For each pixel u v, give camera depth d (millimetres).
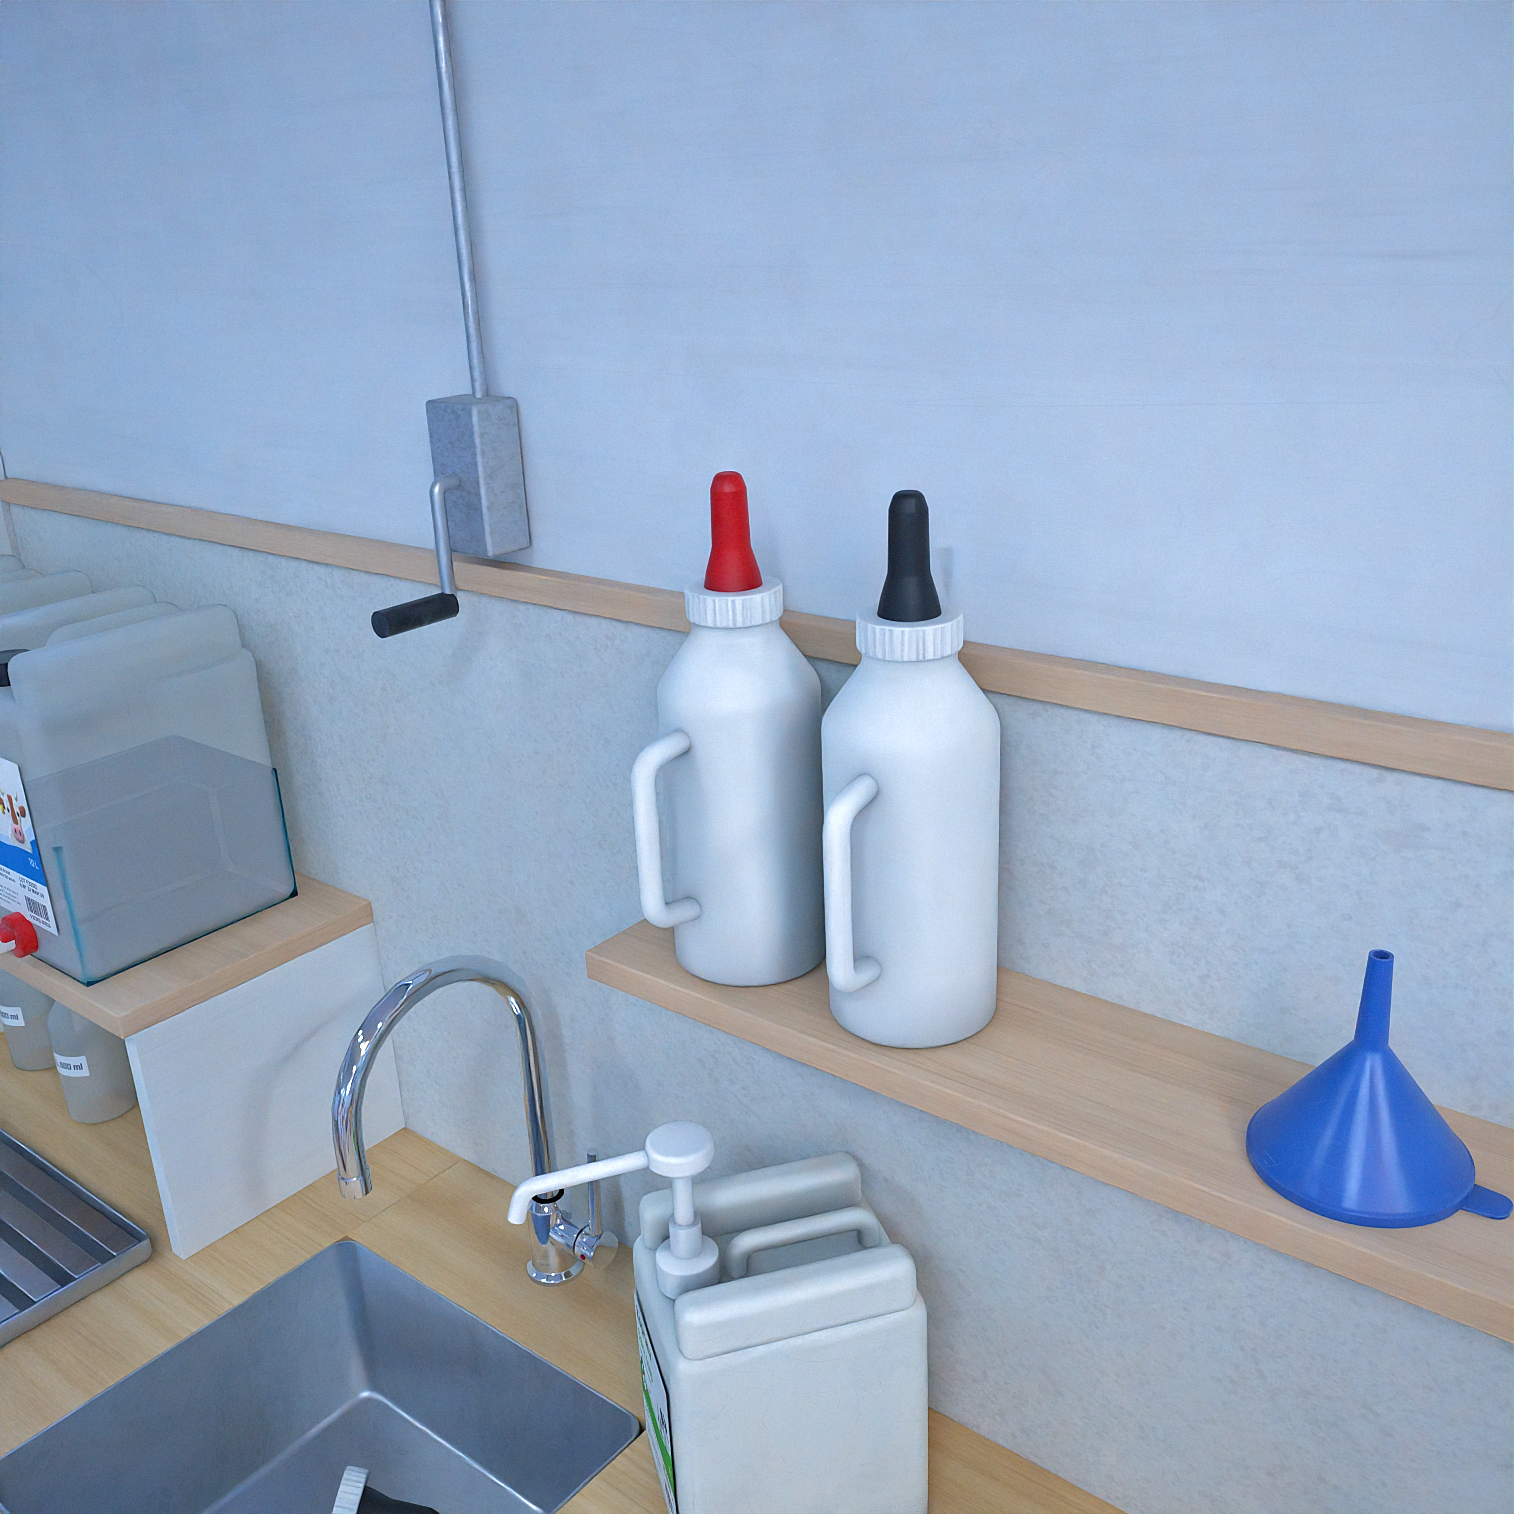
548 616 1206
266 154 1272
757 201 973
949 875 887
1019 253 869
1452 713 795
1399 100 722
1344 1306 934
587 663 1194
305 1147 1505
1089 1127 846
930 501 960
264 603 1464
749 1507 1028
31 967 1406
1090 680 901
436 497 1157
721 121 971
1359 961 857
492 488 1165
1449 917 816
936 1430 1187
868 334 951
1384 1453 949
